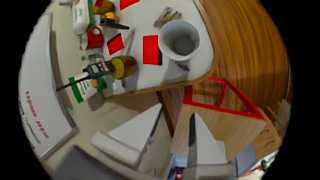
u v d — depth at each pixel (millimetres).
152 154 828
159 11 200
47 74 186
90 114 399
